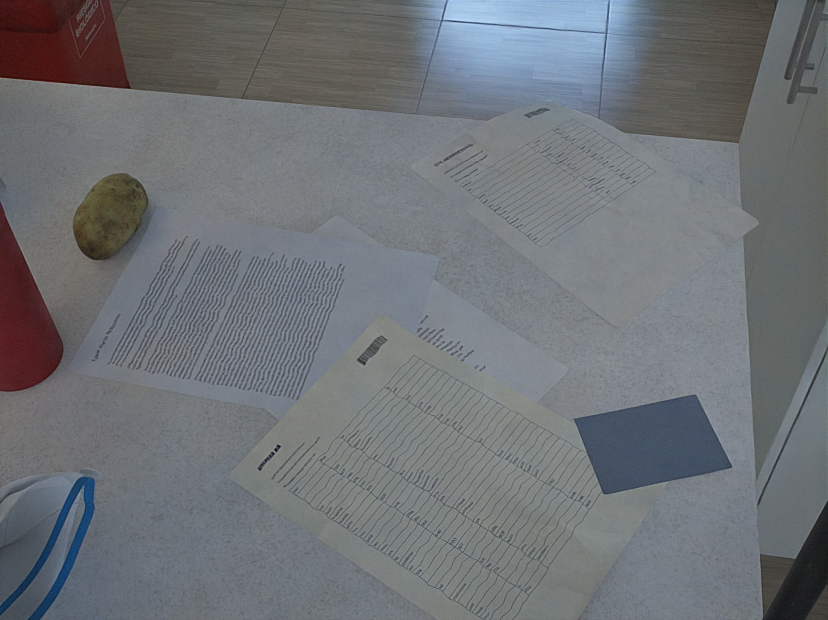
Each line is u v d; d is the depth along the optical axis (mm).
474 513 816
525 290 972
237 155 1110
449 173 1081
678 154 1093
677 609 762
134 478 848
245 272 995
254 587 782
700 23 2782
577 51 2713
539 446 857
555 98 2587
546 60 2691
